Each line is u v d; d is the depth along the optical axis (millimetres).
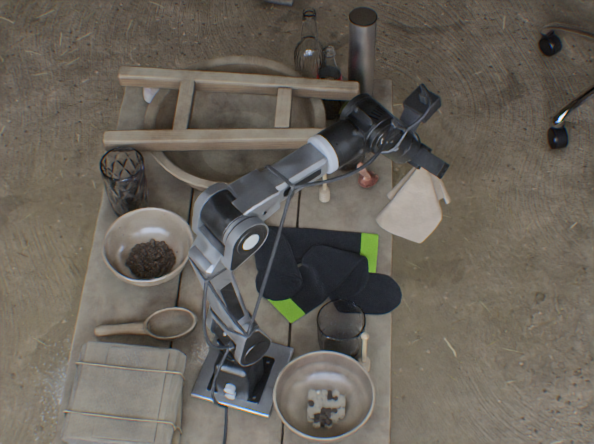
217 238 1520
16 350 2559
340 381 1798
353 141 1537
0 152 2937
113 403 1724
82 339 1880
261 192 1487
